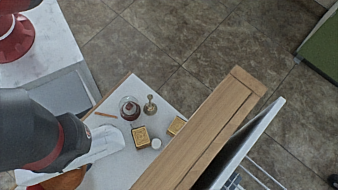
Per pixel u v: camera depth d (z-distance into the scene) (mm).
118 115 990
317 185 1794
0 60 983
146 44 2073
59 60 1007
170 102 1929
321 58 1891
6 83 967
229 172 463
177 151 470
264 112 551
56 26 1053
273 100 1976
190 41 2102
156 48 2066
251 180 1783
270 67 2063
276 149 1859
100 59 2011
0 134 313
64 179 636
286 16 2225
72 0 2166
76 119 440
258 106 1954
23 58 1002
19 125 323
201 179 688
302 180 1800
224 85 515
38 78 981
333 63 1851
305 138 1895
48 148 378
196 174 459
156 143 944
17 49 991
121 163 936
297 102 1980
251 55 2089
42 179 542
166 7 2193
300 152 1861
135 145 920
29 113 333
